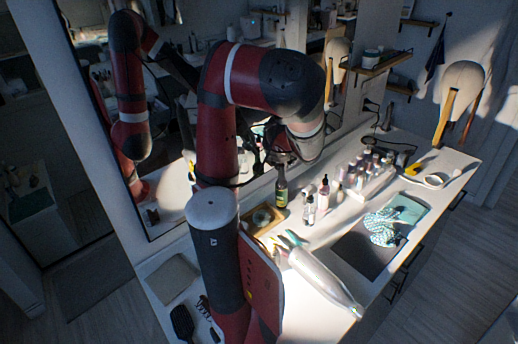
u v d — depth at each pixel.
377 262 1.044
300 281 1.002
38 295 1.872
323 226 1.197
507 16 1.757
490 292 1.832
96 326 1.798
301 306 0.931
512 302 1.101
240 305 0.502
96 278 2.066
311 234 1.166
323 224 1.206
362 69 1.383
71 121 0.695
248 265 0.418
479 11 1.922
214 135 0.549
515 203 2.439
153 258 1.040
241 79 0.469
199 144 0.567
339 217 1.232
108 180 0.819
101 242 2.341
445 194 1.310
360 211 1.254
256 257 0.389
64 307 1.893
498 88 1.917
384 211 1.212
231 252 0.416
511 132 2.032
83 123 0.715
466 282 1.897
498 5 1.830
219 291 0.458
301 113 0.470
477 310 1.747
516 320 1.102
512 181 2.664
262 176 1.302
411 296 1.843
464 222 2.305
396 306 1.797
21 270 1.788
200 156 0.578
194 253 1.122
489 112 2.063
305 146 0.656
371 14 1.354
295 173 1.452
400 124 2.711
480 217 2.337
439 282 1.908
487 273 1.939
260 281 0.404
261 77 0.451
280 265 1.058
